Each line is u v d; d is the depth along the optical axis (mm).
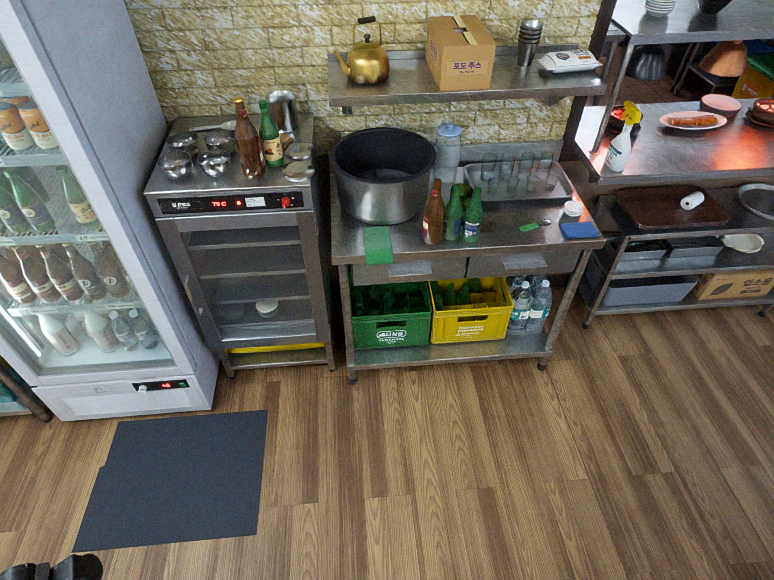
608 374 2397
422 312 2155
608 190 2362
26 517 1945
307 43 1771
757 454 2115
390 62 1807
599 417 2236
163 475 2055
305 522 1924
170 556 1844
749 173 1985
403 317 2167
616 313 2521
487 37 1585
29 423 2227
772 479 2040
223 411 2263
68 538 1890
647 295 2472
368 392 2330
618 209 2267
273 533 1897
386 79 1705
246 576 1796
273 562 1827
